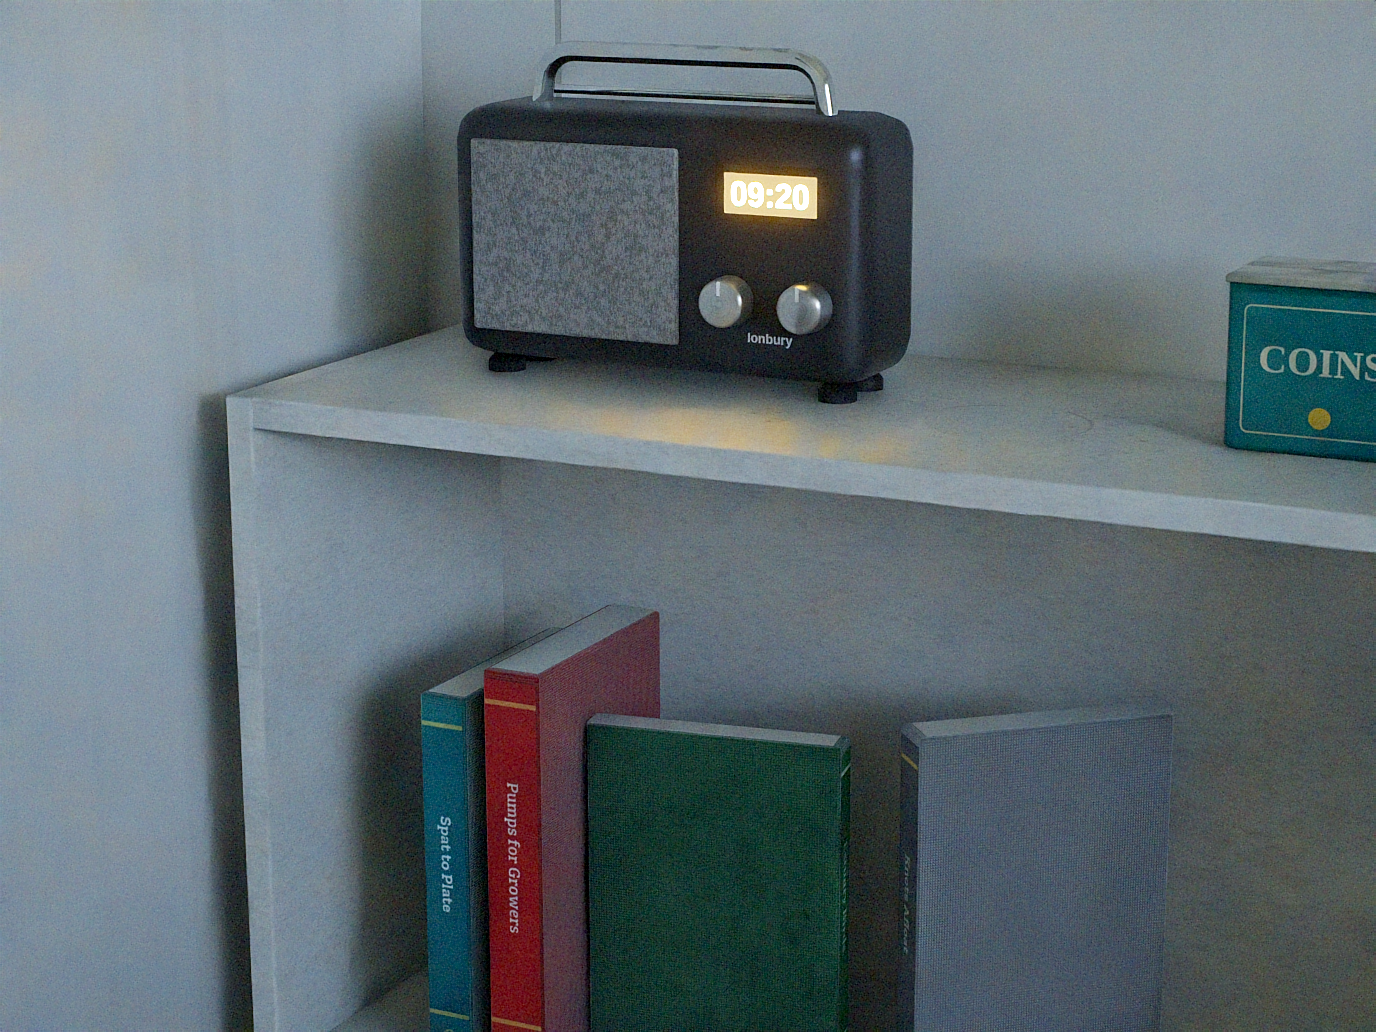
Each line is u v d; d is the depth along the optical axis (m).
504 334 1.623
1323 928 1.647
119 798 1.601
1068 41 1.611
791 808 1.593
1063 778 1.557
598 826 1.632
